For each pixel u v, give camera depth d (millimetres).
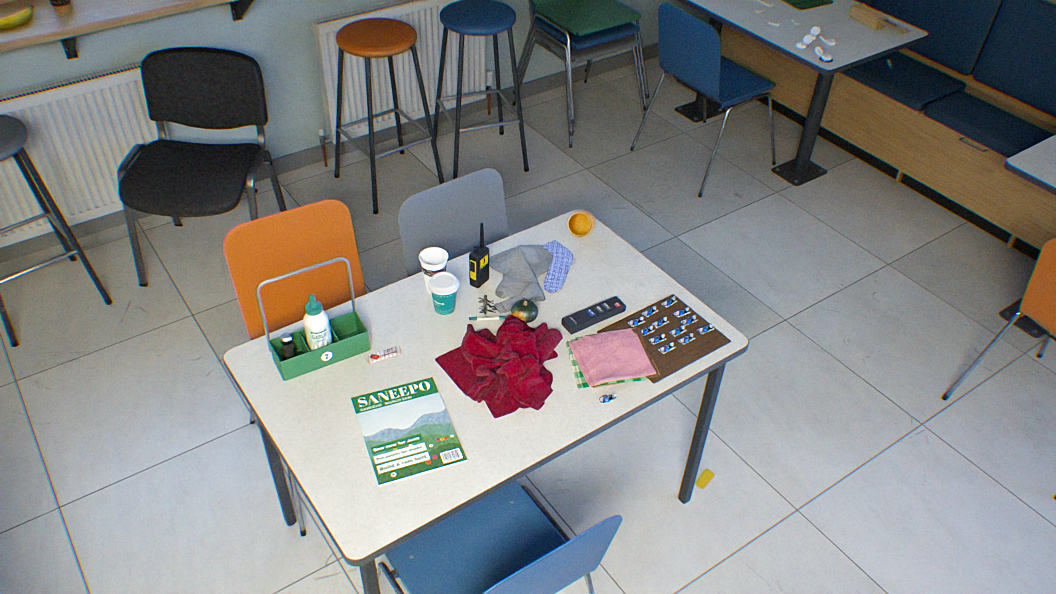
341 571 2601
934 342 3420
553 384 2189
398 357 2246
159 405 3072
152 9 3084
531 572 1756
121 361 3228
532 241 2628
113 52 3425
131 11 3066
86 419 3014
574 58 4216
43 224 3555
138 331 3350
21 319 3384
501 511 2247
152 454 2909
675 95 4886
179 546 2649
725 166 4344
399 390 2153
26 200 3458
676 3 5094
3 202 3410
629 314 2393
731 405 3143
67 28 2956
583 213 2592
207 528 2700
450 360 2235
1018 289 3680
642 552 2678
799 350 3366
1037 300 2772
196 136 3834
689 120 4680
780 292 3624
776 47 3712
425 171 4238
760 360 3320
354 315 2277
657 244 3850
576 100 4811
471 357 2203
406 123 4446
